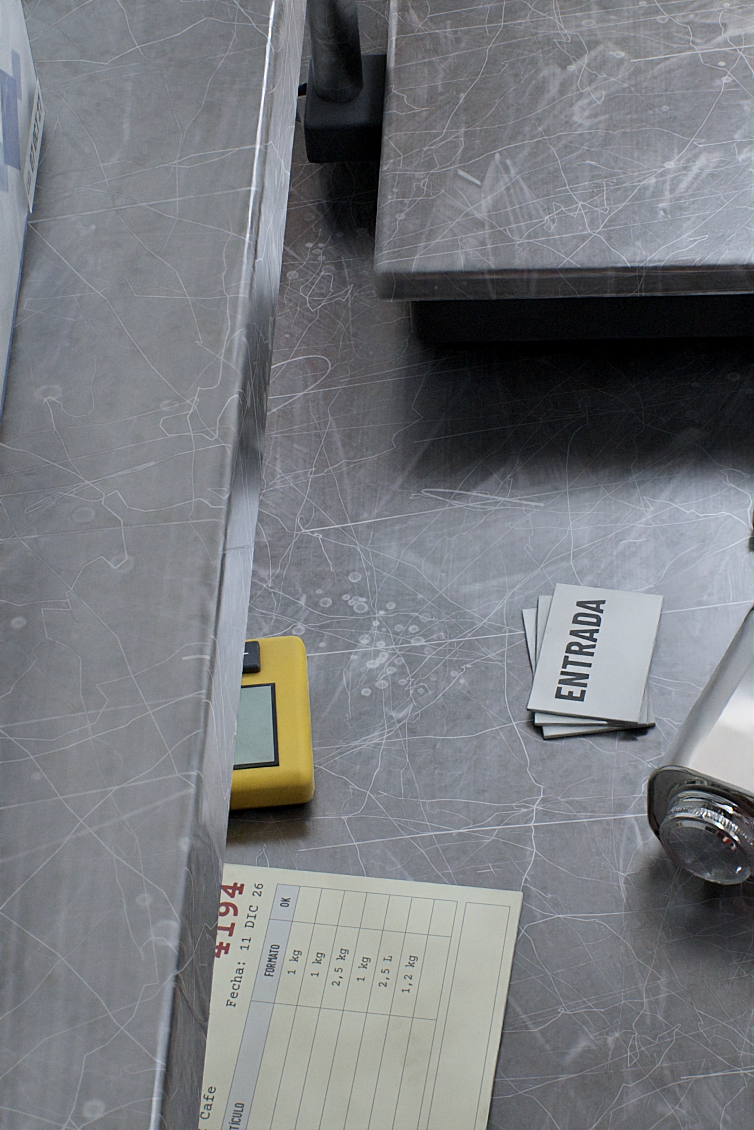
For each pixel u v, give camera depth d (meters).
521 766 1.233
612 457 1.355
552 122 1.404
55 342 0.614
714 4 1.459
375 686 1.269
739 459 1.348
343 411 1.387
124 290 0.623
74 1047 0.493
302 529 1.336
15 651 0.555
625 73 1.426
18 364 0.610
